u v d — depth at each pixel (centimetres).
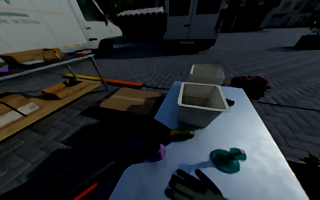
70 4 275.2
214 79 64.3
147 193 35.4
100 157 15.5
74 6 291.7
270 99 147.7
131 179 38.8
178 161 43.5
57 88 150.1
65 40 285.3
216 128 56.9
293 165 58.0
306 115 120.1
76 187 11.9
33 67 92.1
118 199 34.4
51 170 13.1
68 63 114.9
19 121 101.1
